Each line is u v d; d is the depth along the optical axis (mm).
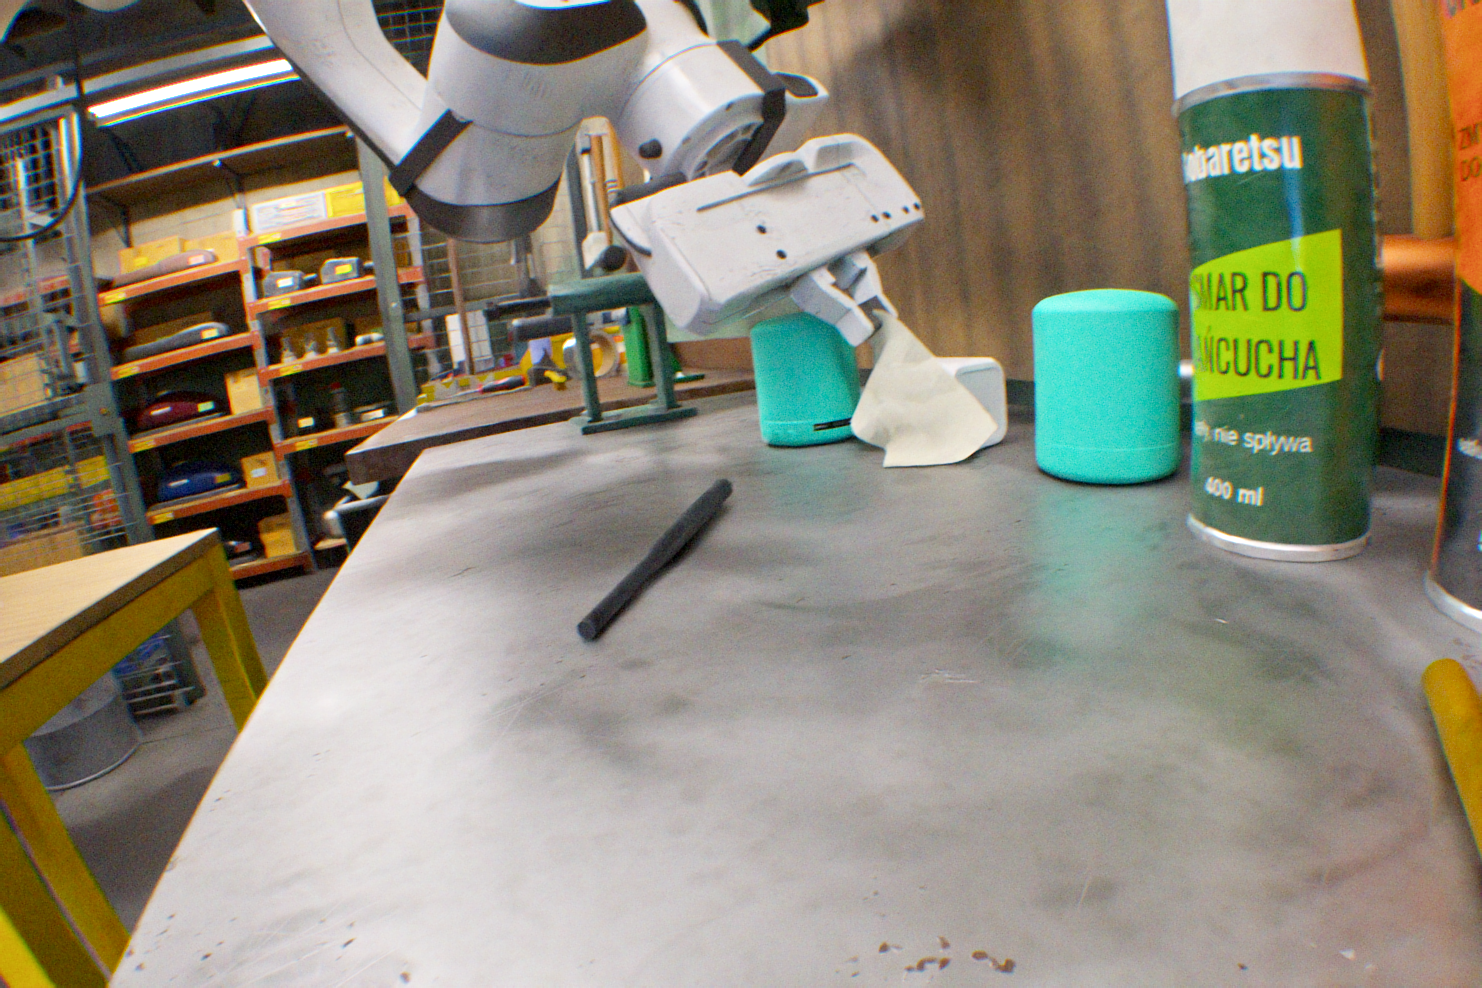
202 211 3306
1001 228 473
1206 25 157
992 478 323
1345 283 158
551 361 1471
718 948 93
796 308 878
